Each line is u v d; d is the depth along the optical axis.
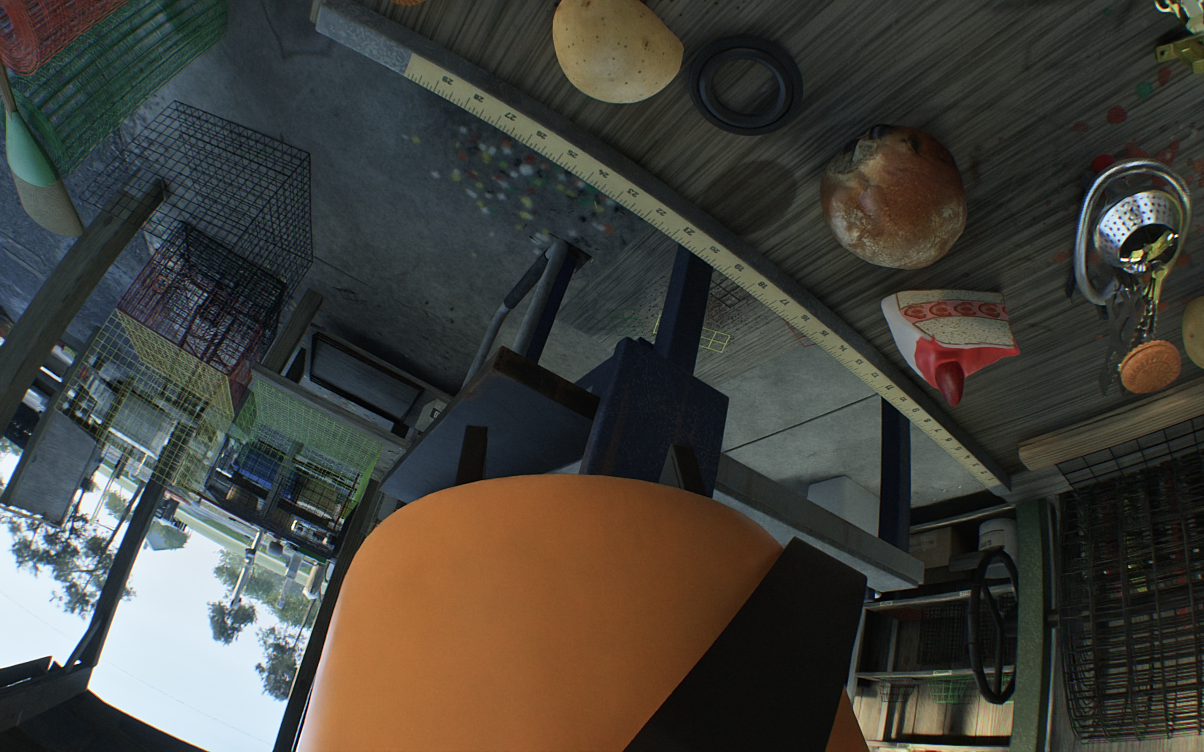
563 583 0.058
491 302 1.959
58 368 5.459
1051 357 0.414
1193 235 0.253
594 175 0.375
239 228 1.897
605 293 1.395
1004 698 0.567
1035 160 0.275
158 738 2.723
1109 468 0.523
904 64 0.260
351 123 1.359
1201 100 0.181
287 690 42.506
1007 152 0.280
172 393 4.487
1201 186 0.223
